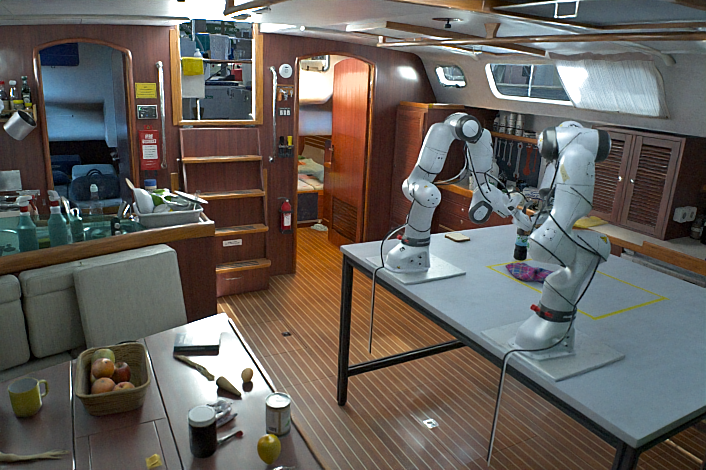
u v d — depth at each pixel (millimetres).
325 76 5158
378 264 2344
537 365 1564
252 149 4181
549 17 1939
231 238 4089
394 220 4935
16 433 1455
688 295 2179
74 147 6580
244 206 4148
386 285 2290
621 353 1651
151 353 1922
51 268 2270
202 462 1398
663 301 2106
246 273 4187
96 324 2289
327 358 3332
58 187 5447
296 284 4466
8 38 3229
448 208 4539
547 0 1745
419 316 3978
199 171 3981
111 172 5429
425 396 2978
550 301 1622
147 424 1535
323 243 5564
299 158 7449
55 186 5482
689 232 3133
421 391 3025
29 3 2145
